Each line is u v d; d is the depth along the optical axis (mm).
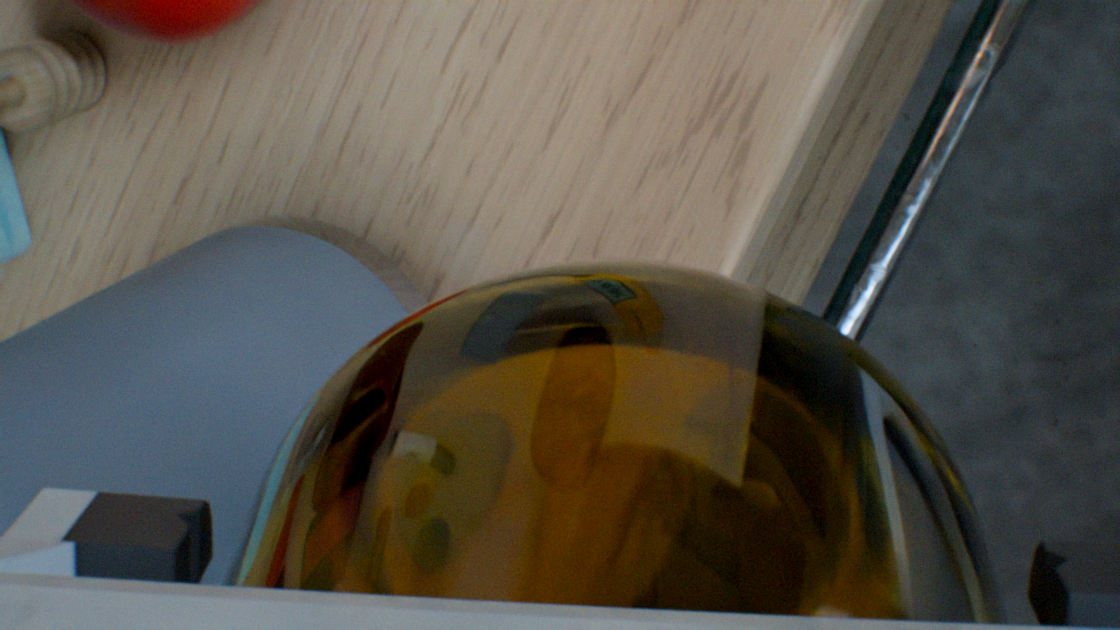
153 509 196
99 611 145
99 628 142
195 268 495
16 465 398
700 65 504
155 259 565
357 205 542
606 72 512
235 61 543
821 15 491
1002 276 1444
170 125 554
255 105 544
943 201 1443
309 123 541
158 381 442
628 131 514
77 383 429
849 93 1191
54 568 184
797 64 496
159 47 549
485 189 530
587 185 521
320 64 535
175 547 187
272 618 145
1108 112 1392
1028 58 1400
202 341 462
